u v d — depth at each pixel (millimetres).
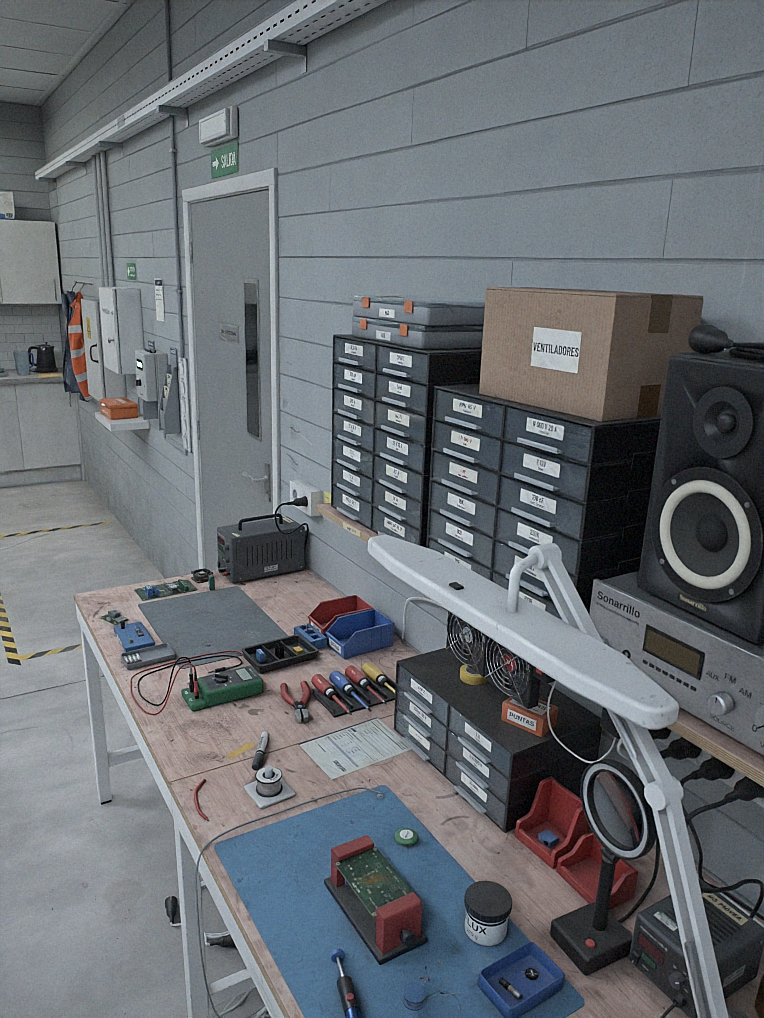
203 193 3101
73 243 5677
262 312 2776
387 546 1259
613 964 1178
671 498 1000
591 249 1412
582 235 1426
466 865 1370
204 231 3193
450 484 1385
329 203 2241
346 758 1662
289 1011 1086
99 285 5082
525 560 1017
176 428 3849
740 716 938
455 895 1300
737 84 1126
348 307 2225
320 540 2607
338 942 1201
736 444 908
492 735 1453
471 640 1416
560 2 1394
